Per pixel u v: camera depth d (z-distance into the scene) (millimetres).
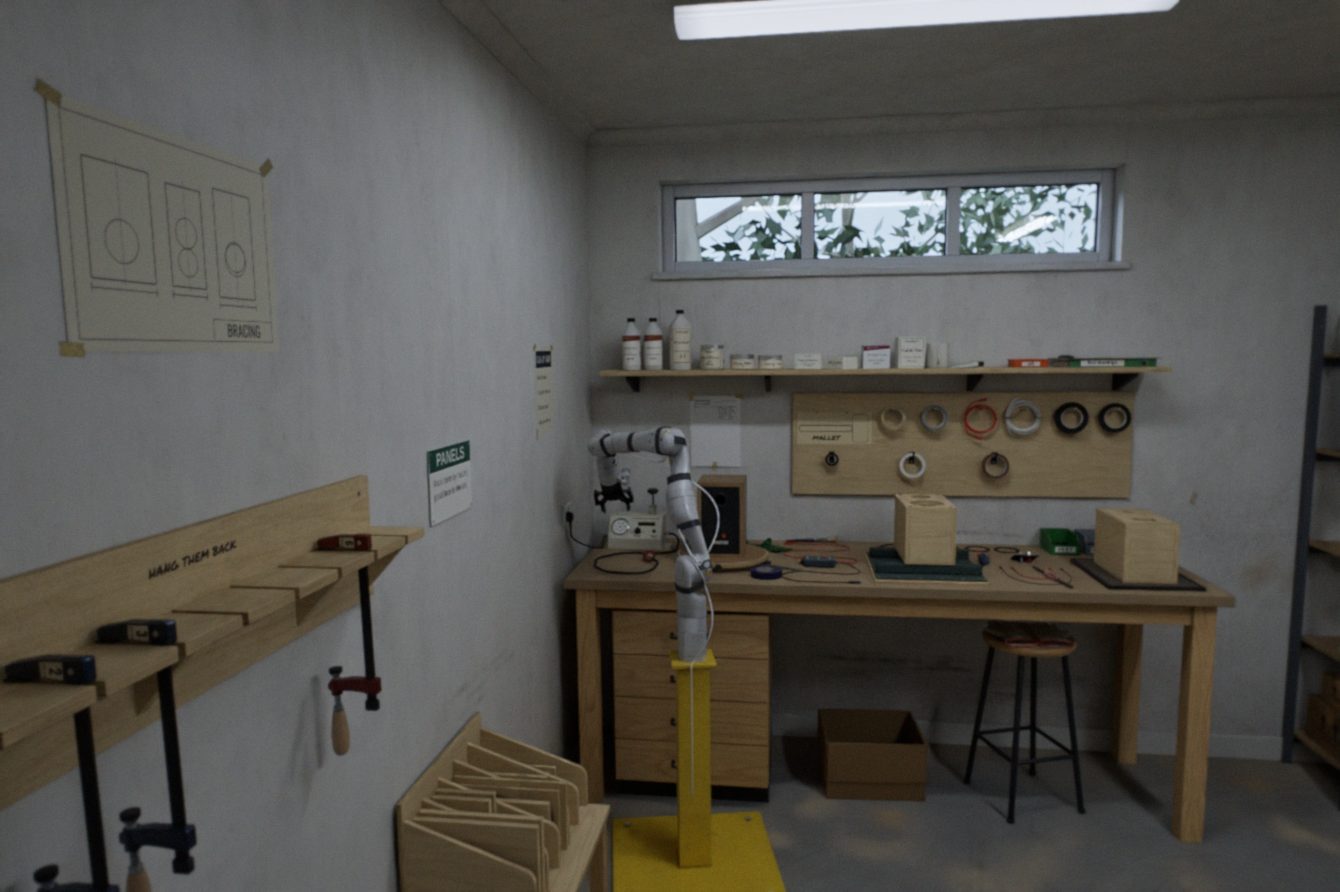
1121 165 3296
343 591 1592
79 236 1020
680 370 3361
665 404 3607
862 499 3542
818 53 2602
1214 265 3257
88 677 888
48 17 978
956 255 3470
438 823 1854
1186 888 2627
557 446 3122
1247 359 3280
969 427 3401
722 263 3600
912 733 3344
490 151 2412
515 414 2644
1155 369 3103
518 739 2690
